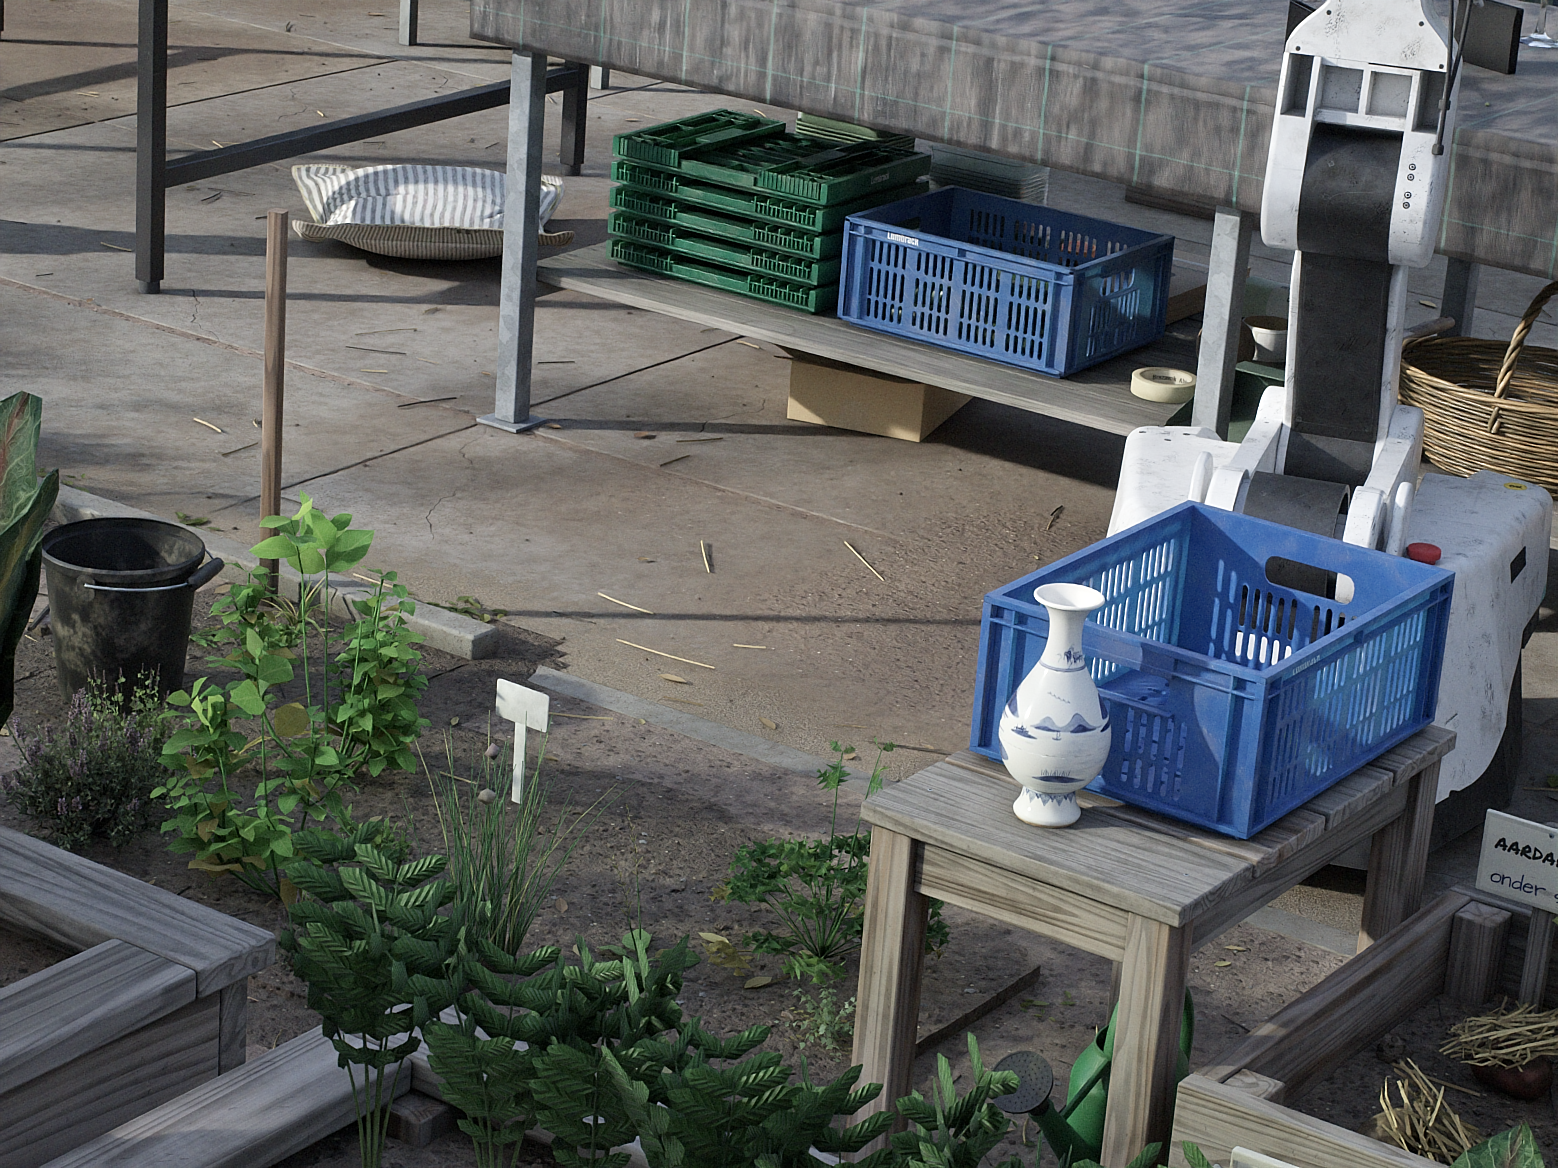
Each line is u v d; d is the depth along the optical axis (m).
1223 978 4.160
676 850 4.338
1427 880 4.457
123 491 5.449
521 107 5.696
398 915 2.098
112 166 7.239
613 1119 2.022
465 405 5.956
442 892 2.135
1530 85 5.066
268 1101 2.243
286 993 3.943
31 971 2.499
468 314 6.446
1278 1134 3.267
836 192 5.618
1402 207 4.339
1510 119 4.851
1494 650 4.467
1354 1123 3.453
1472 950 3.703
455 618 4.950
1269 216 4.391
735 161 5.789
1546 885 3.627
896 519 5.570
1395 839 3.738
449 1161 2.280
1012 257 5.431
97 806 4.296
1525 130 4.795
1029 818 3.424
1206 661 3.382
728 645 5.032
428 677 4.825
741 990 4.000
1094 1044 3.666
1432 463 5.192
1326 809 3.511
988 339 5.501
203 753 4.116
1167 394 5.371
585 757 4.627
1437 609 3.672
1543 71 5.163
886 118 5.277
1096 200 7.535
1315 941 4.265
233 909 4.108
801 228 5.653
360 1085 2.272
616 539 5.403
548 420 5.912
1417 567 3.673
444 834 3.971
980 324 5.503
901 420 5.934
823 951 4.063
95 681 4.625
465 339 6.302
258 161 6.575
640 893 4.226
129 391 5.903
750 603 5.186
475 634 4.900
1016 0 5.382
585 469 5.689
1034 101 5.130
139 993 2.365
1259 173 4.956
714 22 5.408
